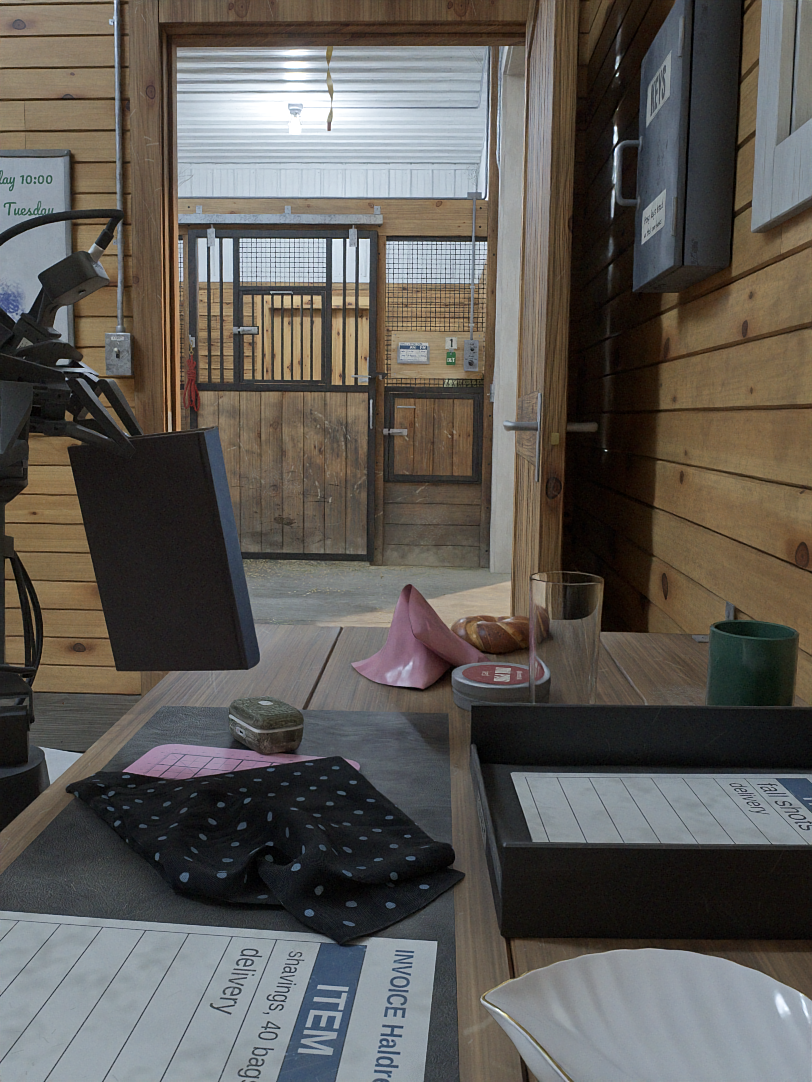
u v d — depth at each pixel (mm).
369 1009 447
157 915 529
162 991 458
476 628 1135
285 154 9371
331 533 6445
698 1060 390
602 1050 395
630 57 1948
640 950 431
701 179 1230
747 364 1178
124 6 2564
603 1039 400
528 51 2381
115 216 798
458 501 6466
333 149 9145
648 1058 393
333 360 10100
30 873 574
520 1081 400
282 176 9754
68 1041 420
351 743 815
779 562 1062
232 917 529
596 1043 398
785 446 1044
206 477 799
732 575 1223
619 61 2071
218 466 801
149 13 2546
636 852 505
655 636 1237
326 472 6393
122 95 2594
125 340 2628
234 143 9042
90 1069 402
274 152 9341
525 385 2337
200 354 10025
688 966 425
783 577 1042
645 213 1420
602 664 1092
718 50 1209
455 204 6198
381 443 6417
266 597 5338
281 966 481
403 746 810
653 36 1733
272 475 6411
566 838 620
